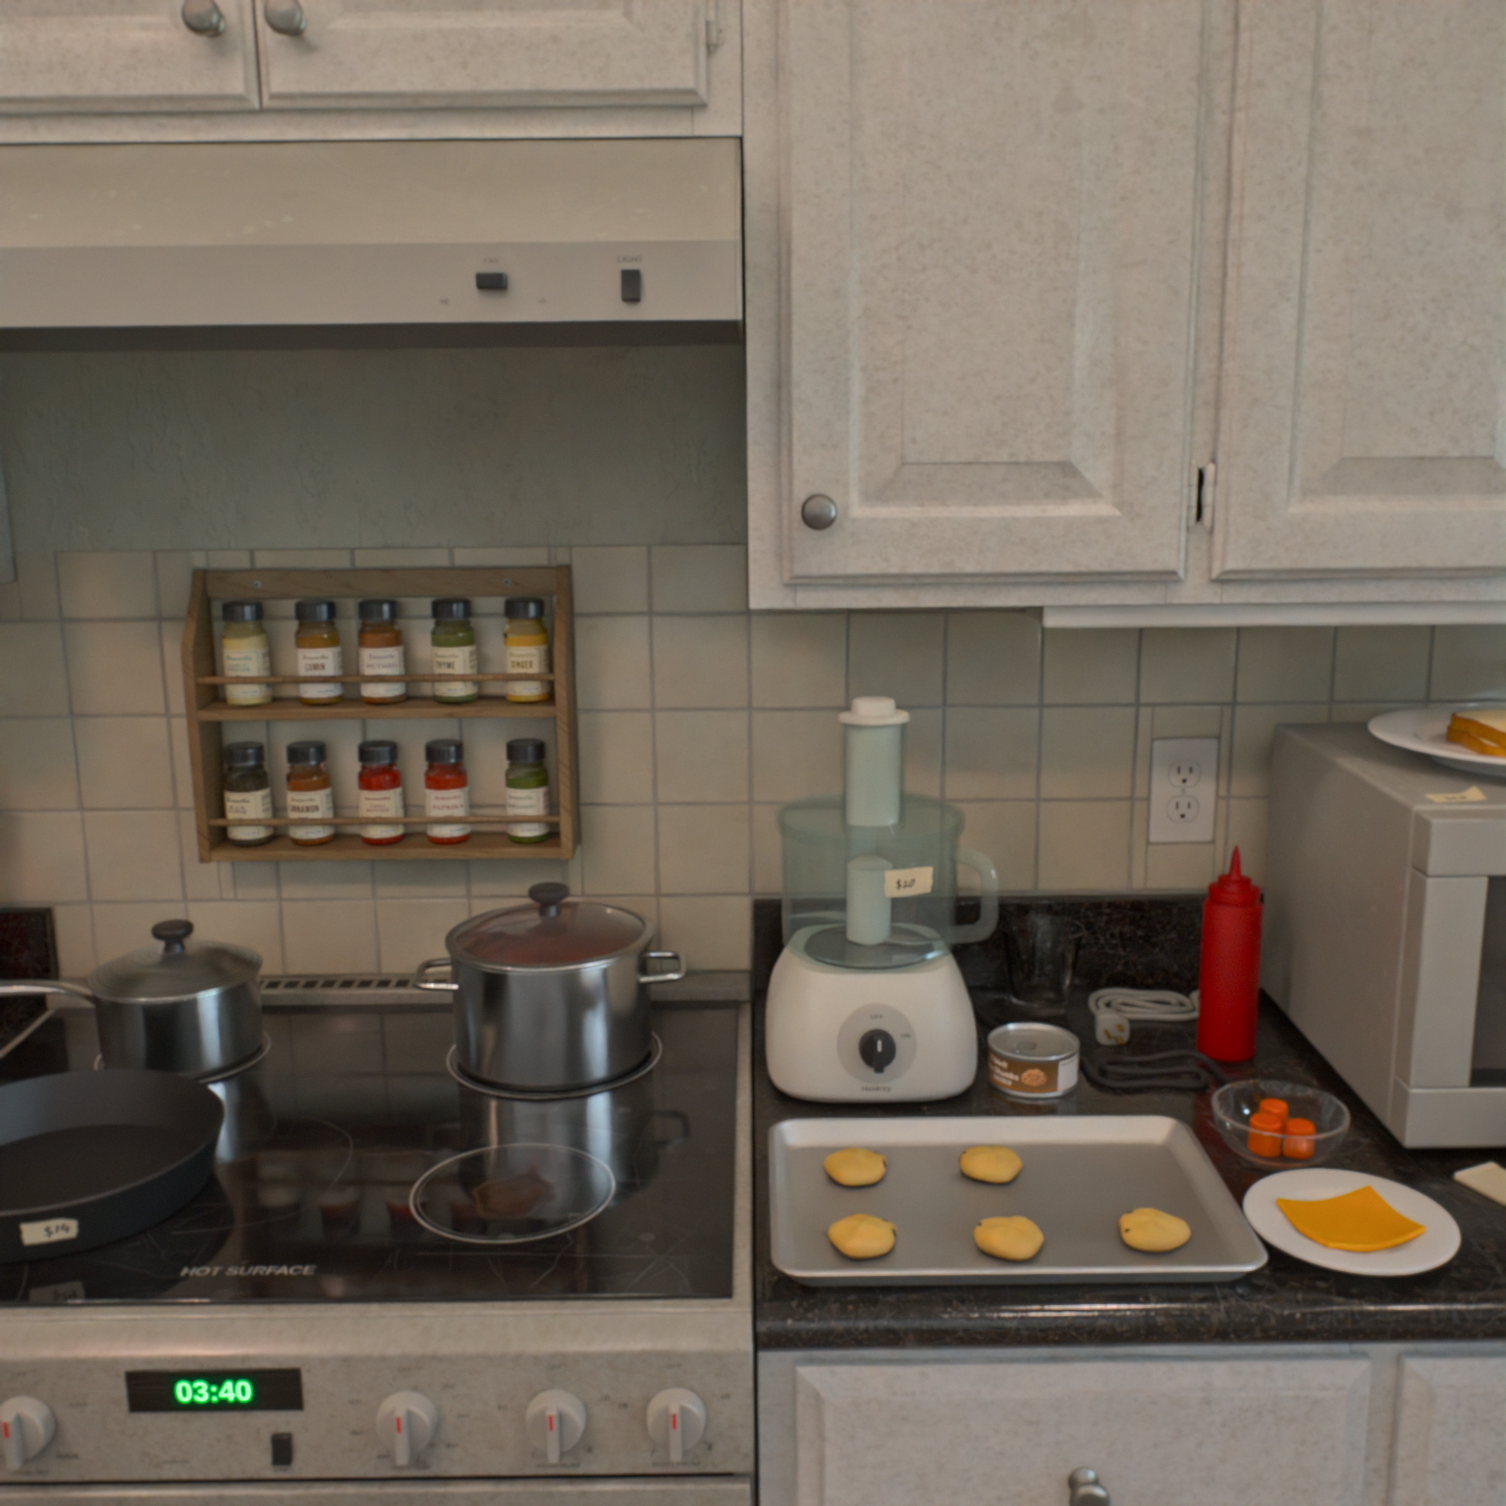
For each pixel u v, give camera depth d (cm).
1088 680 165.8
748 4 123.6
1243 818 169.1
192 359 158.9
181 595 163.3
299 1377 109.9
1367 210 125.3
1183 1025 160.3
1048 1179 128.3
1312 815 150.7
